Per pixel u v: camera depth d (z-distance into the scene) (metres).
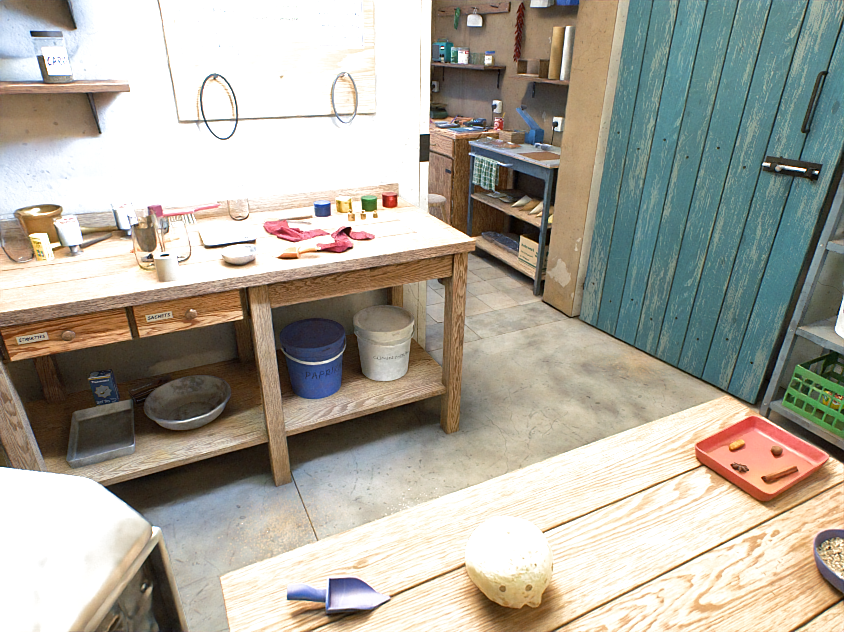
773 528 0.896
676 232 2.626
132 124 1.938
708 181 2.440
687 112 2.444
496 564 0.720
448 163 4.186
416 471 2.125
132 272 1.640
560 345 3.026
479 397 2.574
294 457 2.189
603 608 0.766
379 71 2.238
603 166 2.877
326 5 2.038
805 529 0.895
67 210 1.958
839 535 0.844
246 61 1.999
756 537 0.880
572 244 3.191
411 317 2.263
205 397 2.139
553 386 2.663
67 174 1.914
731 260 2.440
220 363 2.392
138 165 1.997
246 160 2.153
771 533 0.887
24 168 1.853
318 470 2.124
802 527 0.899
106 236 1.905
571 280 3.258
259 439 1.946
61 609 0.606
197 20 1.883
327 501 1.981
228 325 2.397
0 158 1.814
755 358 2.457
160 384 2.181
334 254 1.797
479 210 4.399
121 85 1.671
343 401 2.149
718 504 0.943
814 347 2.502
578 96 2.929
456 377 2.214
